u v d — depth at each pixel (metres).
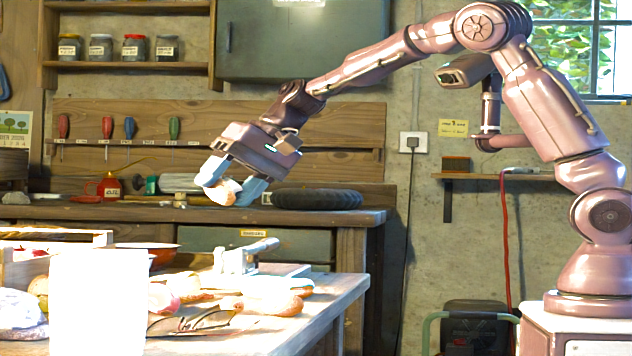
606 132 3.751
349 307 3.225
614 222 1.317
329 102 3.844
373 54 1.473
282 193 3.357
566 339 1.262
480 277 3.808
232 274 1.787
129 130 3.881
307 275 2.021
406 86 3.834
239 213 3.219
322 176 3.849
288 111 1.553
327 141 3.749
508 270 3.471
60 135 3.918
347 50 3.621
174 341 1.230
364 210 3.434
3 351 1.143
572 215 1.335
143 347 1.186
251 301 1.612
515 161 3.789
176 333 1.274
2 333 1.208
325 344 2.007
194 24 3.926
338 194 3.326
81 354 1.033
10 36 3.976
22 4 3.969
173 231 3.295
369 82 1.497
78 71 3.980
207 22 3.920
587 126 1.337
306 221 3.194
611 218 1.315
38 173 3.967
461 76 1.768
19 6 3.971
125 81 3.959
